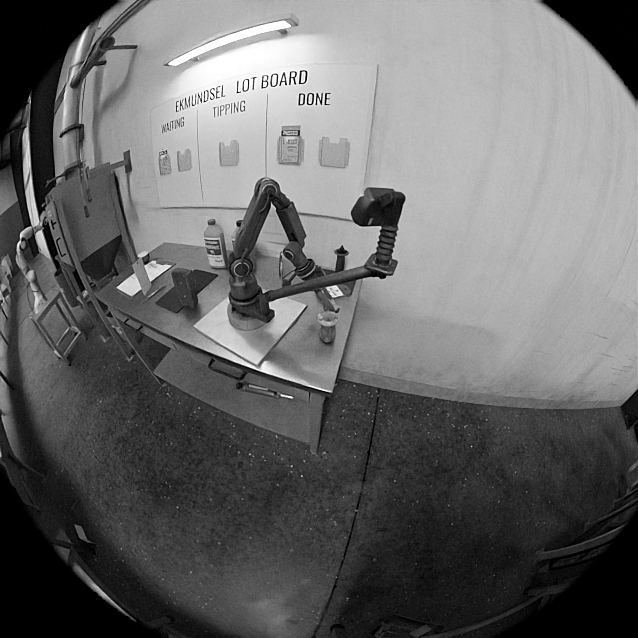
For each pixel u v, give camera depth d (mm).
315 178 809
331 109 620
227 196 936
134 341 1055
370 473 1098
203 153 809
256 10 313
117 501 584
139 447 953
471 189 680
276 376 600
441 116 548
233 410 1153
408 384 1477
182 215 1076
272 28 356
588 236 537
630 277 453
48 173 878
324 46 453
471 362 1208
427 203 772
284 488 995
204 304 797
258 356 630
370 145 693
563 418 1198
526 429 1214
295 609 376
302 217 945
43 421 607
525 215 649
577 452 870
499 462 1054
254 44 454
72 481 455
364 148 693
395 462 1150
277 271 1007
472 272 884
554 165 464
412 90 515
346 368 1524
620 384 842
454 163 643
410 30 336
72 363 1211
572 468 775
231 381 1299
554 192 530
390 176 749
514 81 328
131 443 950
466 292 951
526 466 968
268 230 1024
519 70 280
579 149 347
